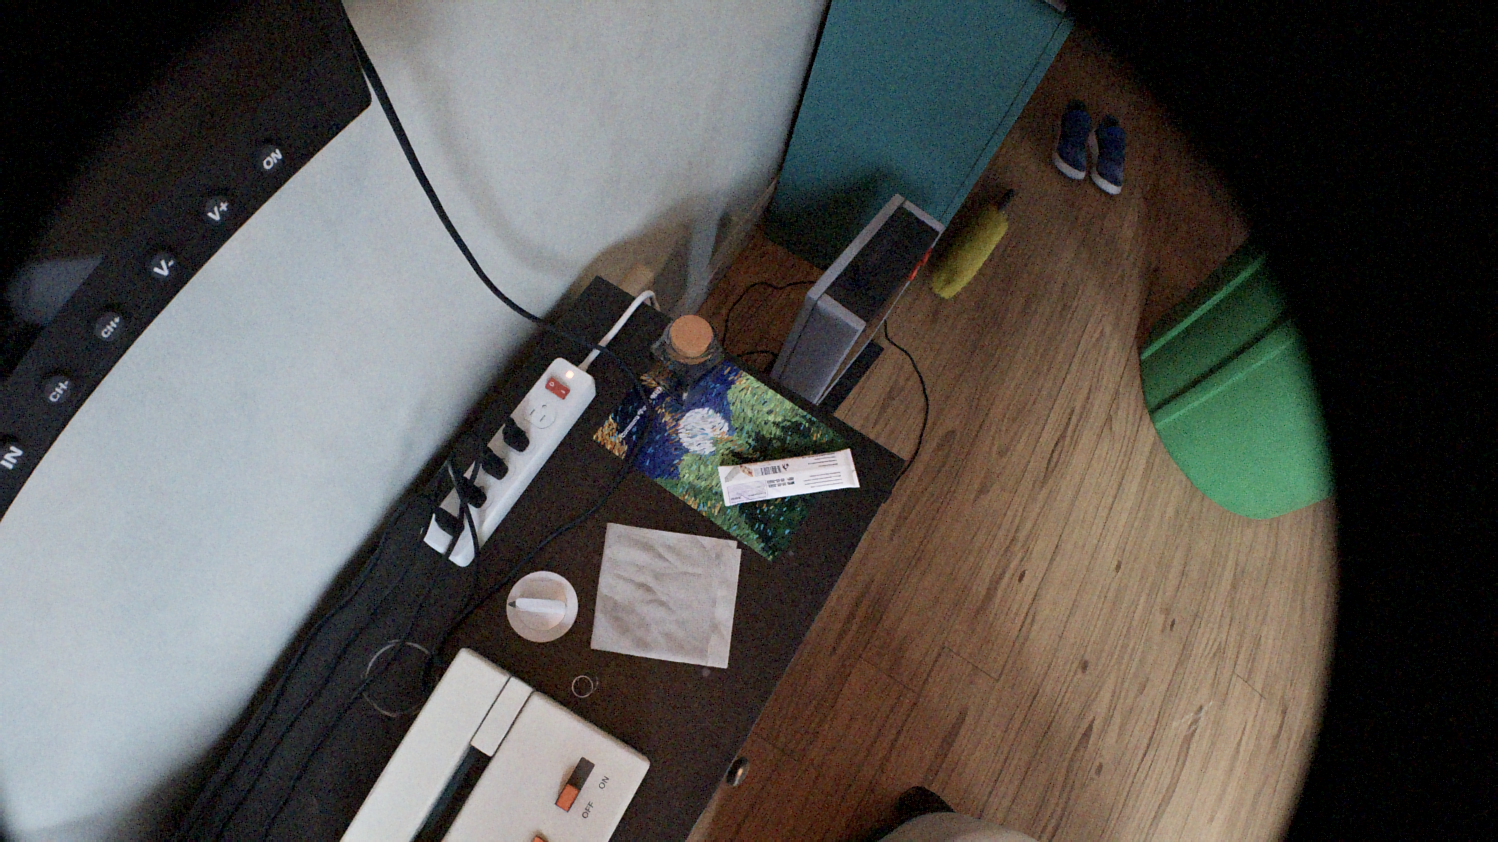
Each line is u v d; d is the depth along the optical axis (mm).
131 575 388
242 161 209
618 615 606
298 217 353
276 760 564
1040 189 1445
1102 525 1223
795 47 906
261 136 209
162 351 321
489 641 600
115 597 383
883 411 1260
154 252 198
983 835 715
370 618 592
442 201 460
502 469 593
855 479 650
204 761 594
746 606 619
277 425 443
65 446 294
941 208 1038
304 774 562
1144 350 1291
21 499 282
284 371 419
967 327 1322
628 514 637
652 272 878
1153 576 1201
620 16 497
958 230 1391
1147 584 1196
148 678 455
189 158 189
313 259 384
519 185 534
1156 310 1374
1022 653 1150
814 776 1081
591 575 620
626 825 565
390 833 501
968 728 1112
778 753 1088
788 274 1332
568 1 431
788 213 1254
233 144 201
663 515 639
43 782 389
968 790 1085
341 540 615
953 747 1102
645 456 653
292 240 359
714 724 590
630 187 726
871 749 1096
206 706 550
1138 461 1265
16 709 338
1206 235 1463
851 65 906
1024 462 1248
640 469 649
